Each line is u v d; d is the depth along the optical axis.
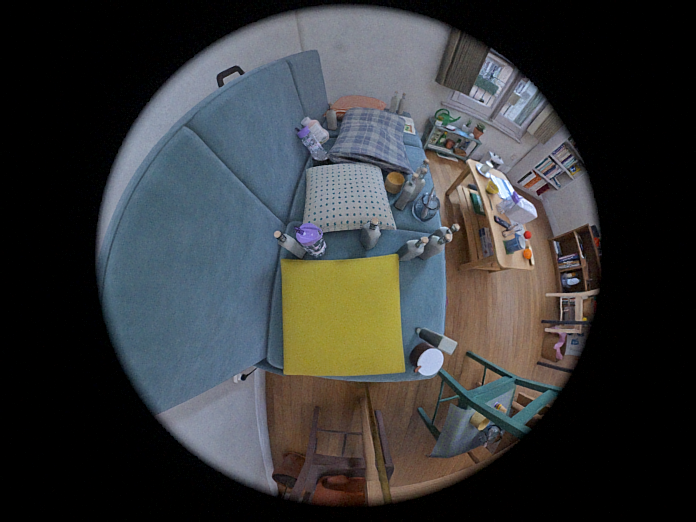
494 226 0.616
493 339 0.788
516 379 0.330
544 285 0.868
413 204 0.596
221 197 0.275
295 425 0.649
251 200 0.387
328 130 0.760
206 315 0.245
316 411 0.657
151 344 0.101
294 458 0.493
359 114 0.636
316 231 0.401
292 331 0.367
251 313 0.416
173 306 0.164
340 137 0.584
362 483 0.213
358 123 0.599
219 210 0.276
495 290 0.897
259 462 0.366
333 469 0.259
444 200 1.118
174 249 0.172
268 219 0.492
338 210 0.478
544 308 0.797
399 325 0.395
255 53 0.244
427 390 0.723
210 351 0.235
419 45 0.391
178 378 0.130
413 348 0.443
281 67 0.281
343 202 0.480
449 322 0.855
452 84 0.561
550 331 0.647
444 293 0.500
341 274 0.409
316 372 0.345
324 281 0.400
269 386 0.742
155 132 0.120
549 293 0.787
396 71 0.659
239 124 0.253
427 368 0.363
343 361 0.338
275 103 0.350
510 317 0.822
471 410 0.322
